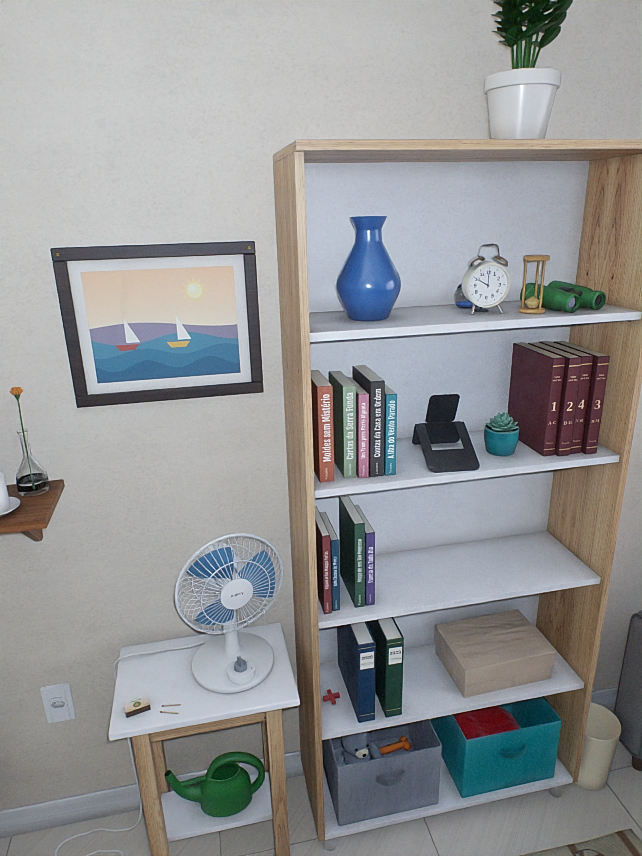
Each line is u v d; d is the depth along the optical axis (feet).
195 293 4.558
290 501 5.166
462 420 5.365
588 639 5.463
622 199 4.521
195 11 4.004
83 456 4.812
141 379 4.681
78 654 5.383
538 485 5.774
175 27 4.009
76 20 3.882
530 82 3.834
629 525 6.276
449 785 5.889
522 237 4.929
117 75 4.027
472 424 5.400
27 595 5.096
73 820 5.940
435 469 4.593
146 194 4.297
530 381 4.894
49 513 4.300
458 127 4.607
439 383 5.198
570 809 5.970
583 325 5.112
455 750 5.807
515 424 4.814
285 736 6.207
